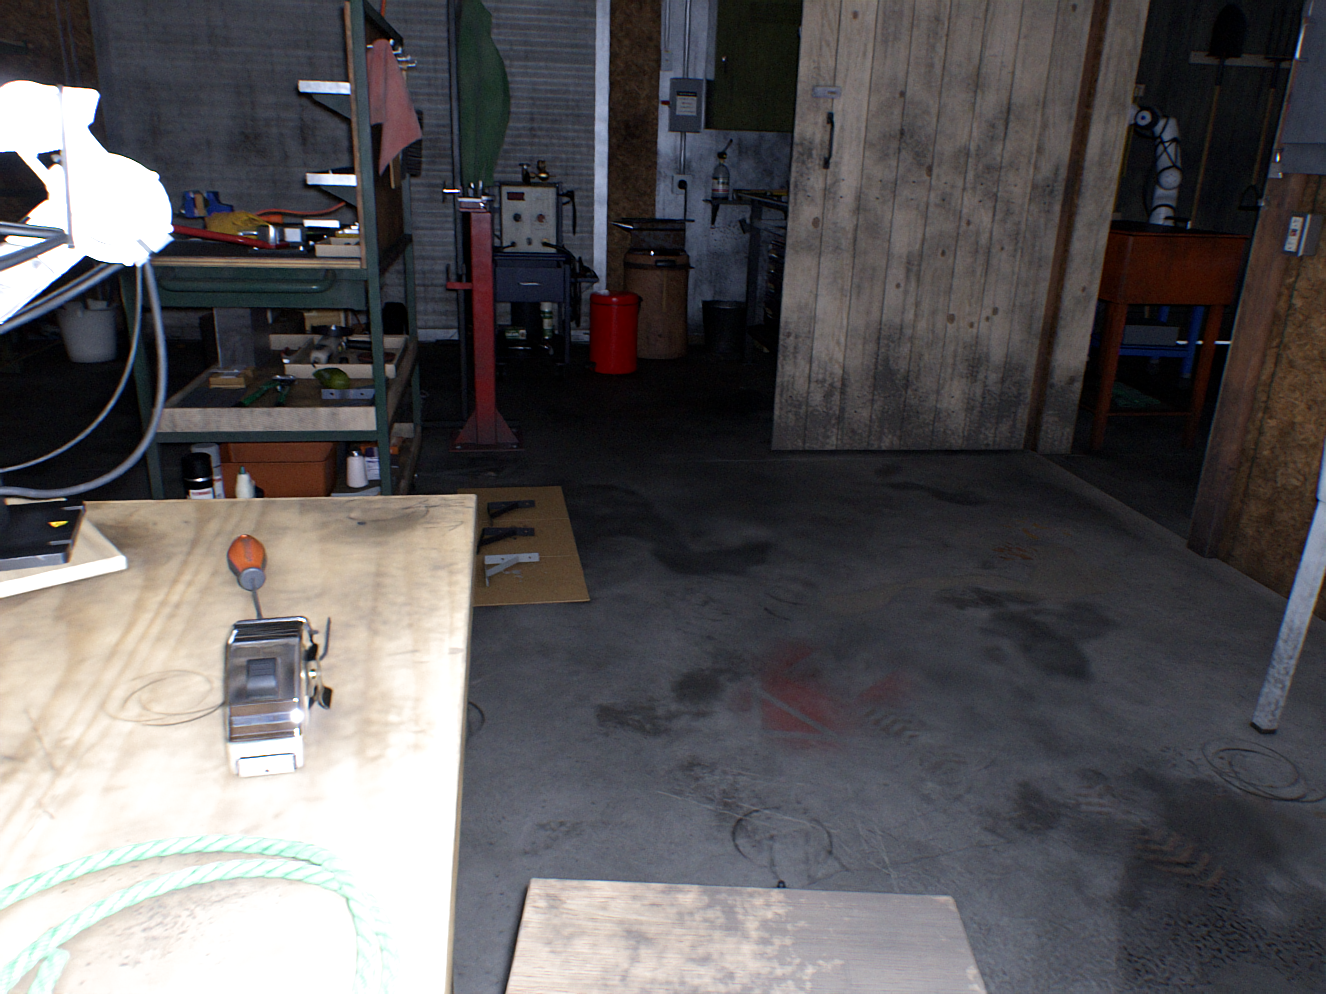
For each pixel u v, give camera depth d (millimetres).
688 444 3990
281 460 2834
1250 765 1984
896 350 3830
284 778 529
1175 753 2015
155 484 2348
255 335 2890
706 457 3831
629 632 2434
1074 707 2171
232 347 2812
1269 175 2704
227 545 823
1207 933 1545
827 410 3878
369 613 715
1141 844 1742
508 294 4726
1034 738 2050
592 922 845
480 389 3778
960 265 3749
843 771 1918
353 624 698
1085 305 3846
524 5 5290
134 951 414
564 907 861
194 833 485
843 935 841
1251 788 1910
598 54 5372
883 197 3631
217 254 2238
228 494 2655
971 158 3622
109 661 638
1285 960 1498
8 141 684
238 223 2461
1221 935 1542
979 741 2032
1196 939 1533
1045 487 3622
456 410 4368
